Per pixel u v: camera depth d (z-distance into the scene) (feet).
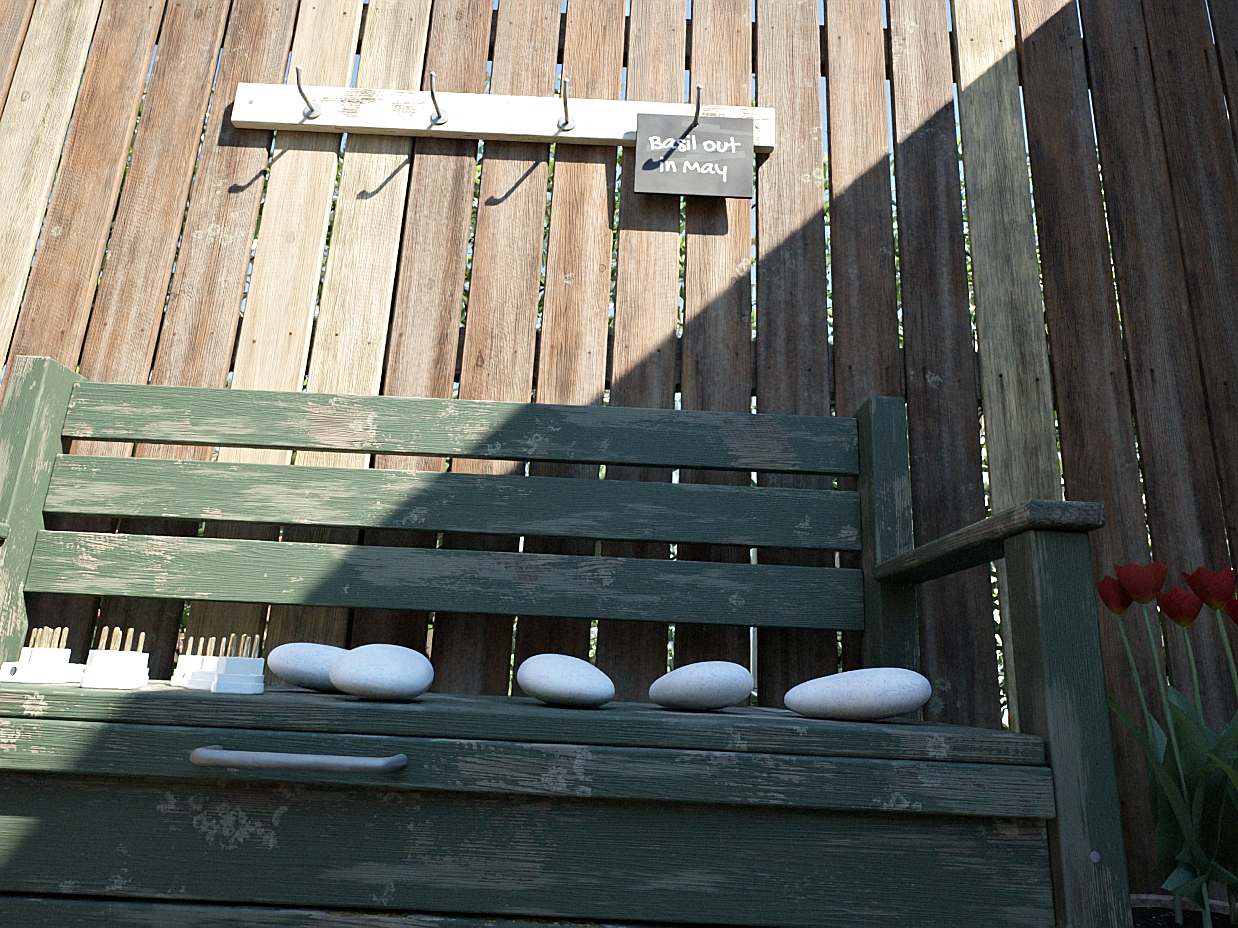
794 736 1.997
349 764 1.817
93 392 3.719
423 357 4.145
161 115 4.524
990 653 3.784
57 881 1.932
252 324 4.187
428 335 4.179
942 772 1.957
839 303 4.262
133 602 3.795
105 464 3.628
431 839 1.968
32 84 4.569
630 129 4.451
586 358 4.158
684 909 1.934
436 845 1.964
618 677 3.733
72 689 2.032
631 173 4.461
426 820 1.979
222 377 4.109
